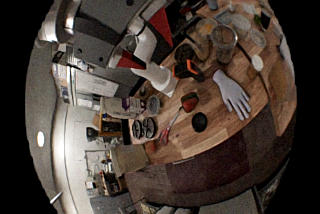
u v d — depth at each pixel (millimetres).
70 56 614
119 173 350
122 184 2208
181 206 963
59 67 514
